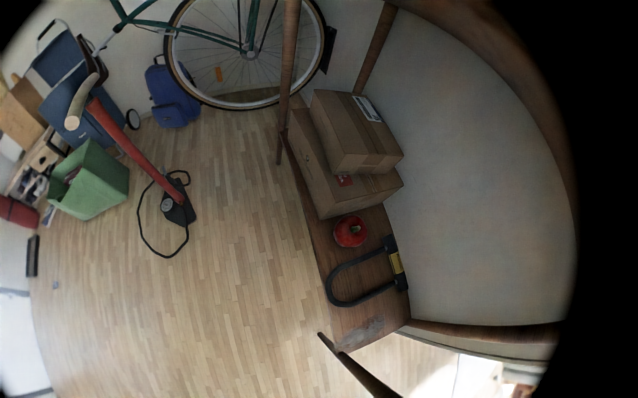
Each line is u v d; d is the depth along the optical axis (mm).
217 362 524
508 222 111
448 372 409
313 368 517
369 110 335
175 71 484
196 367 511
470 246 211
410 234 416
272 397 475
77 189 445
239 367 520
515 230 94
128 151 356
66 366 366
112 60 437
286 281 627
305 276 632
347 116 322
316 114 381
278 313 591
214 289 615
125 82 613
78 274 594
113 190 619
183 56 628
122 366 469
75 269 601
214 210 709
